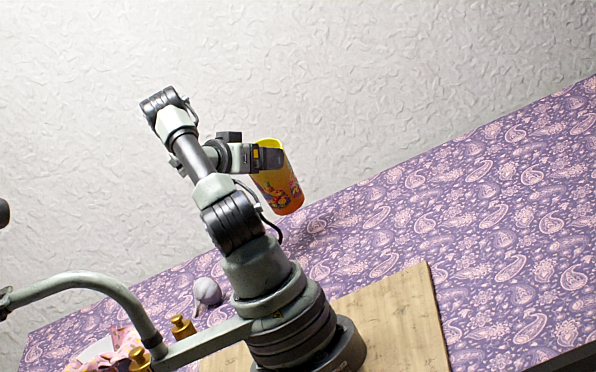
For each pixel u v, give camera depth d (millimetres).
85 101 3025
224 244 2308
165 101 2472
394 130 3063
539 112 2938
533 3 2978
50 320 3192
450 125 3062
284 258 2354
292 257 2885
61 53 2988
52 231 3121
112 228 3122
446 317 2421
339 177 3096
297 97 3033
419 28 2989
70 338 3039
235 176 3089
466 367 2265
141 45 2987
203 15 2969
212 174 2354
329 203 3025
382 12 2976
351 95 3035
